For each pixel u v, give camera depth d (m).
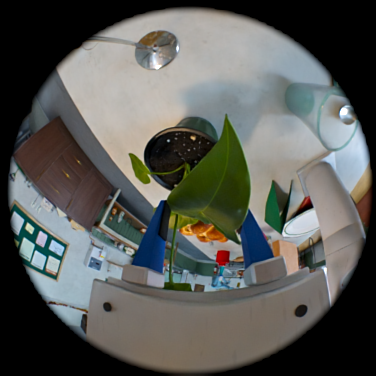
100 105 0.163
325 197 0.126
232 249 0.723
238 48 0.073
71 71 0.080
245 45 0.066
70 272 1.033
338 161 0.128
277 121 0.141
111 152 0.266
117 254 2.119
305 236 0.443
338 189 0.103
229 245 0.656
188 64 0.107
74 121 0.892
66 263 1.029
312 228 0.328
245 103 0.138
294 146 0.161
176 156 0.142
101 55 0.077
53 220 1.009
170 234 3.187
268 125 0.153
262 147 0.187
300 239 0.480
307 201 0.247
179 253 4.585
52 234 0.933
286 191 0.250
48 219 0.924
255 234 0.061
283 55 0.056
